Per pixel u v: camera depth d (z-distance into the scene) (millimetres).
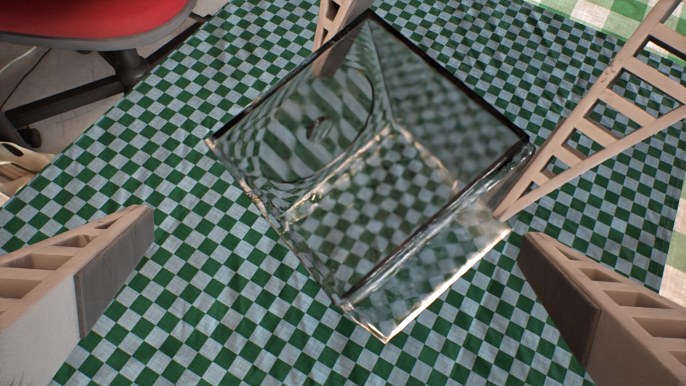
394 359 381
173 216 428
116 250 101
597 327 91
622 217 466
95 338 371
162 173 449
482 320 403
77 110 1417
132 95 492
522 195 164
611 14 622
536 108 528
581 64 569
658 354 76
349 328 391
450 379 377
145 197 435
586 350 93
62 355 85
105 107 1430
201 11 1669
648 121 137
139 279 397
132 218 113
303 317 392
